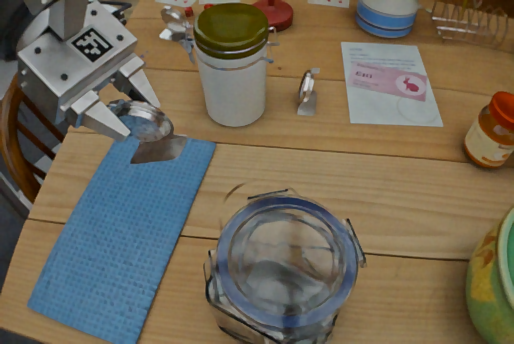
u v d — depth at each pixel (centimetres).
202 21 47.7
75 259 44.8
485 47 70.0
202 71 50.8
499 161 49.9
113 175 51.9
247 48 45.9
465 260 44.9
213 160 54.1
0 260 123.7
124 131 30.6
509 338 30.5
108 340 39.3
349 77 63.7
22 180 55.4
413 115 58.6
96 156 54.8
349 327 40.7
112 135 31.1
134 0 219.6
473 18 76.4
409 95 61.1
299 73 64.7
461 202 49.5
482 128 48.4
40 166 116.4
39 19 26.8
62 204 50.1
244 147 55.4
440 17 75.5
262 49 48.5
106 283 43.2
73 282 43.1
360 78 63.6
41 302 41.5
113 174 52.0
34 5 20.4
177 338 40.2
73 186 51.8
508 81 64.1
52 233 47.6
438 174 52.2
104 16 30.7
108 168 52.6
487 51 69.2
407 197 50.1
